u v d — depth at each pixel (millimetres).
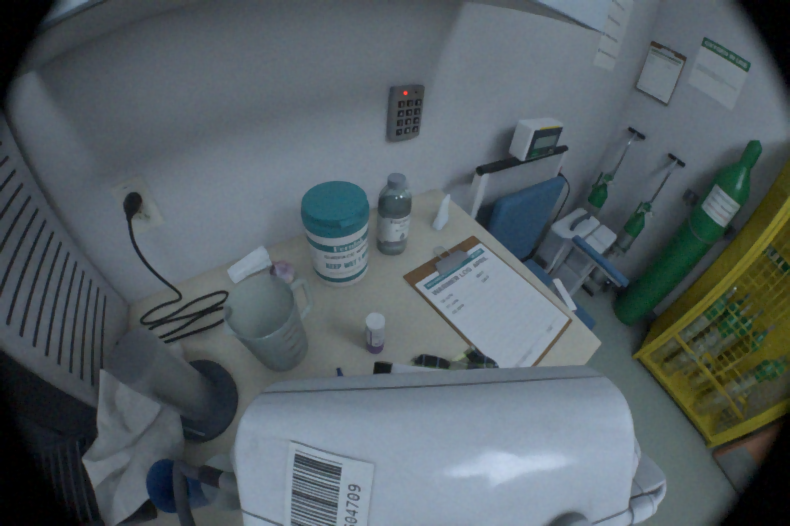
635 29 848
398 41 482
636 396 1227
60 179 264
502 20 551
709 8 569
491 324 542
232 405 385
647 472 72
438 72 581
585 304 1690
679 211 1222
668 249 1213
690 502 695
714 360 1011
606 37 785
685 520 629
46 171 238
